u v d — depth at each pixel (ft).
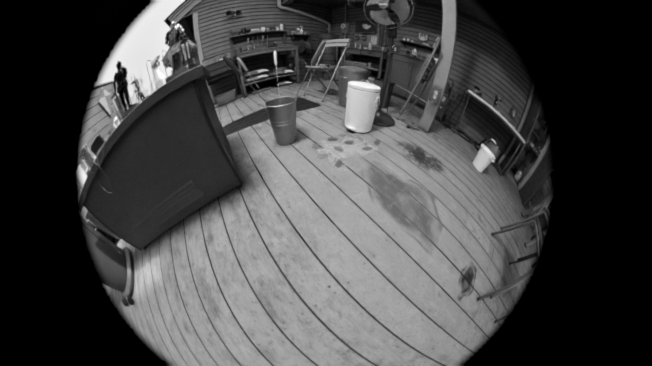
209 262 1.320
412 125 4.002
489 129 2.857
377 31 5.149
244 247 1.555
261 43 6.037
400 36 4.389
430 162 2.661
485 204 1.614
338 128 3.542
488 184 2.021
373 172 2.442
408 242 1.527
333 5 5.090
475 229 1.325
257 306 1.033
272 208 1.984
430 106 3.100
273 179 2.369
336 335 0.806
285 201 2.068
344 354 0.581
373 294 1.129
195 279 1.081
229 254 1.458
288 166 2.582
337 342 0.727
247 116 4.401
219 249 1.483
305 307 1.077
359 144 3.038
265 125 3.803
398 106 5.398
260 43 6.000
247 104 5.613
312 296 1.174
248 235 1.679
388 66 2.723
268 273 1.350
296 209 1.975
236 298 1.057
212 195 1.880
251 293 1.142
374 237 1.644
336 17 6.238
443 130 4.142
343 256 1.505
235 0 2.332
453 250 1.244
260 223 1.813
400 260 1.374
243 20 3.961
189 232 1.573
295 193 2.167
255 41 5.682
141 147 0.671
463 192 1.978
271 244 1.613
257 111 4.652
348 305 1.073
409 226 1.685
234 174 1.972
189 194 1.530
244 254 1.489
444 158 2.792
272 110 2.332
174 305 0.607
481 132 3.451
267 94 6.583
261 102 5.548
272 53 6.892
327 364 0.477
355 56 8.038
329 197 2.109
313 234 1.718
